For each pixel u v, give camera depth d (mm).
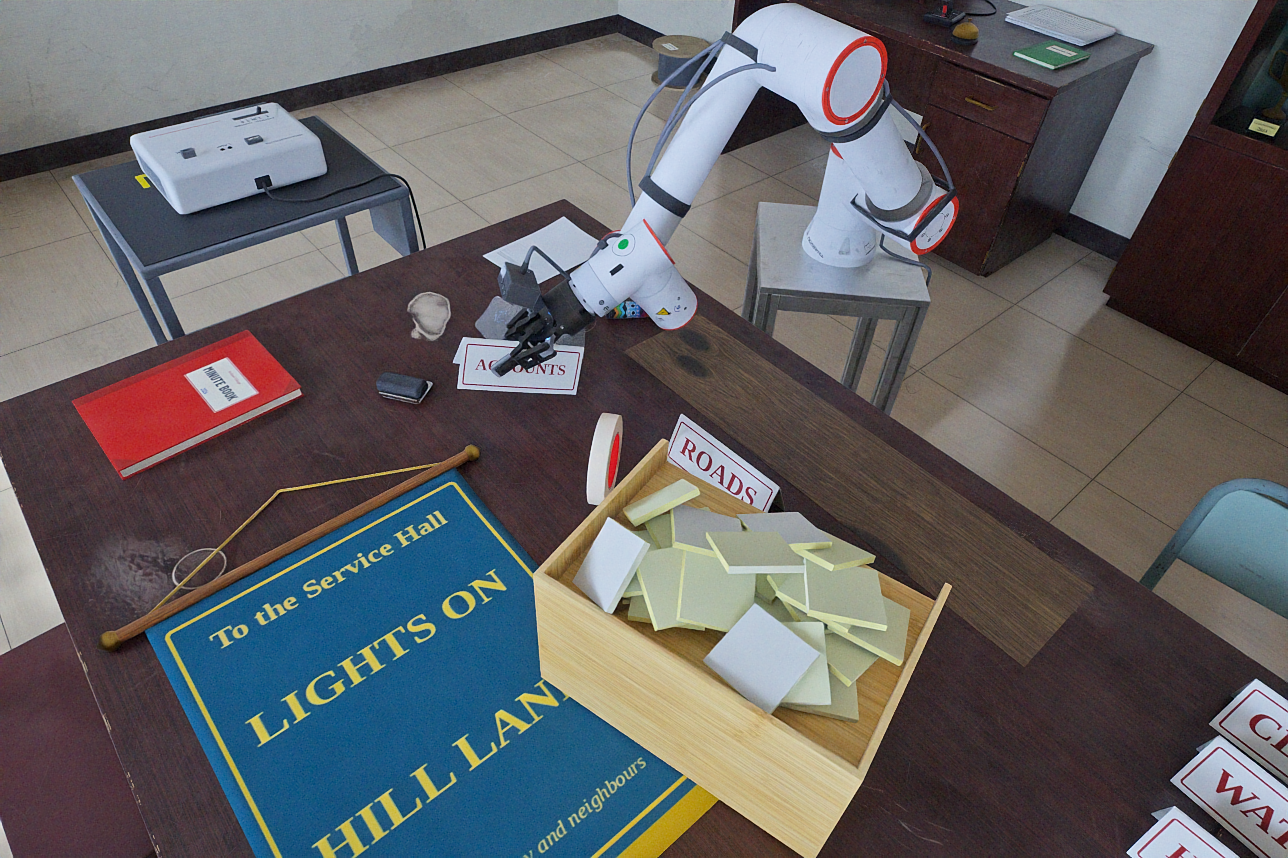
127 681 899
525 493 1126
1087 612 1026
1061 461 2282
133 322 2541
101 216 1507
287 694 896
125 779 1075
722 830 814
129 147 3356
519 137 3627
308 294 1442
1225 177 2364
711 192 3337
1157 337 2739
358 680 912
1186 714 930
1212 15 2533
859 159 1225
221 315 2587
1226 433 2400
